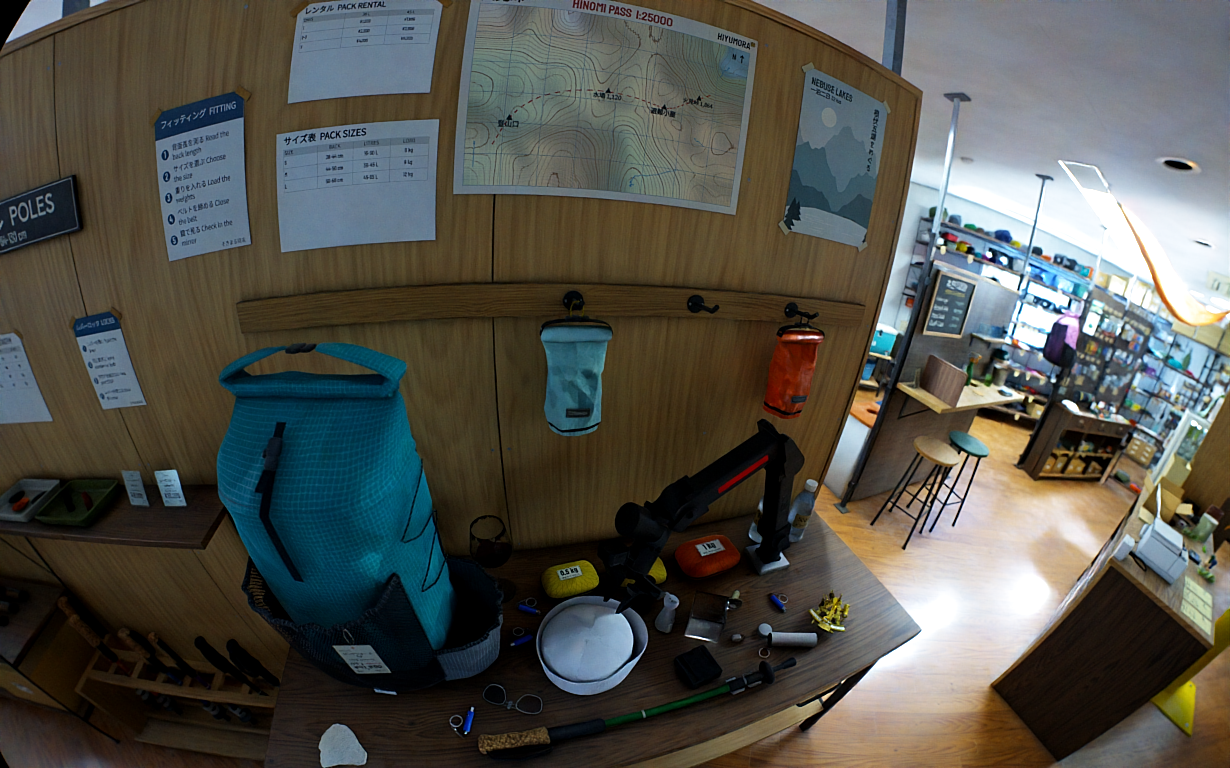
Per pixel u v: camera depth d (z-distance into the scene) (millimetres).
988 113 1332
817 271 892
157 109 277
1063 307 3316
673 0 519
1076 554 1942
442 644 580
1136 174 1022
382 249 580
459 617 713
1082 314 2361
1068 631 939
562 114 576
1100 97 713
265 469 343
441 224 599
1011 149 1623
